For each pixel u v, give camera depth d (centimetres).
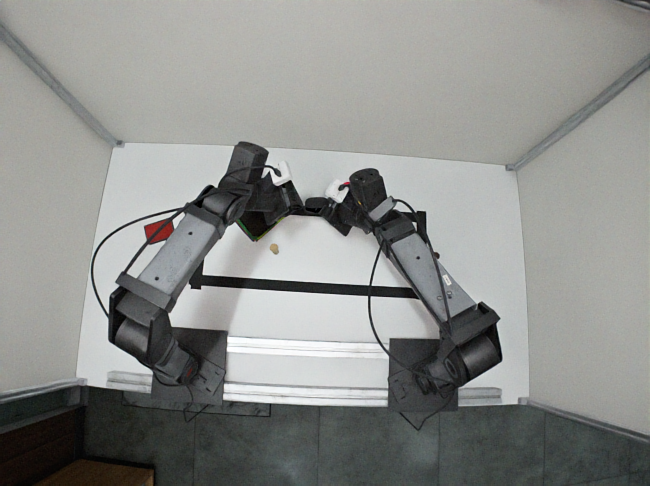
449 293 54.1
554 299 87.0
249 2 54.5
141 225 98.6
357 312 96.4
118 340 50.0
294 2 54.4
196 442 157.4
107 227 98.0
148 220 99.1
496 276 100.6
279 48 65.3
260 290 96.4
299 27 59.9
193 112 87.9
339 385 91.9
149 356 49.6
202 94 80.3
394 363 89.4
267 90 78.6
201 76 73.8
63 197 82.0
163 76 73.5
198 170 103.2
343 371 92.7
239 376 91.0
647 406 54.7
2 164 61.2
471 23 56.1
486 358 51.8
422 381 76.4
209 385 84.9
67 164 82.5
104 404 158.4
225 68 71.2
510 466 161.1
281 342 89.7
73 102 79.4
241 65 70.3
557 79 67.2
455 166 107.7
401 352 90.1
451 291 54.4
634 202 62.5
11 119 62.1
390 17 56.6
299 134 97.9
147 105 84.6
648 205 58.9
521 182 105.6
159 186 101.5
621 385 61.9
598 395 67.8
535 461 162.0
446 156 106.1
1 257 62.6
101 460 148.6
